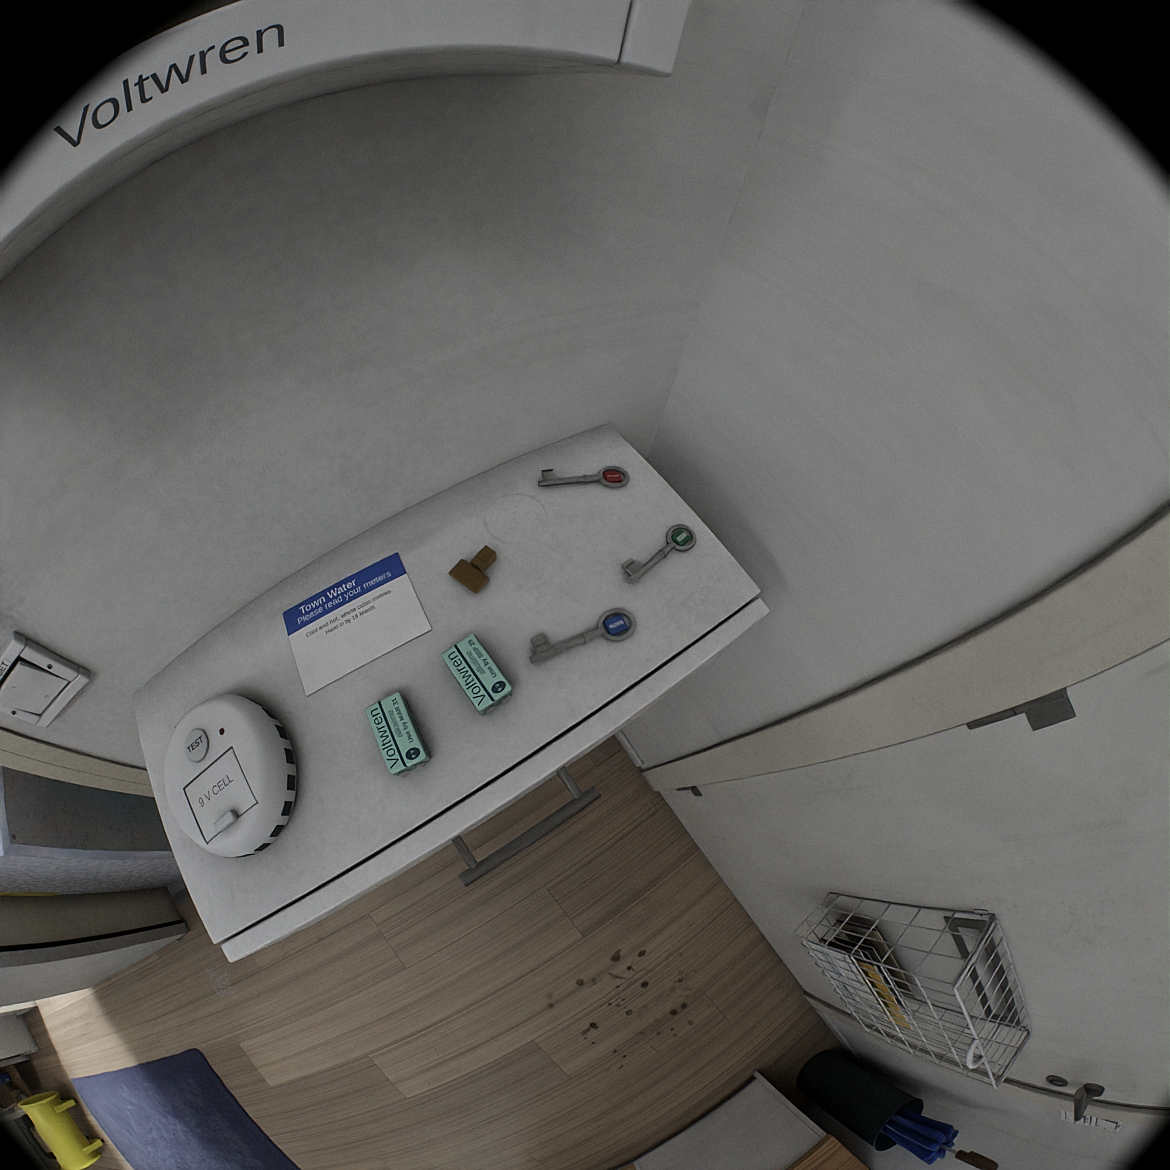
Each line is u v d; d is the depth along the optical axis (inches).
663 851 44.76
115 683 8.22
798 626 16.73
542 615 12.01
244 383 5.93
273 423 7.23
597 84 3.49
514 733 10.77
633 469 14.45
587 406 13.75
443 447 11.56
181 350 4.28
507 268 7.44
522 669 11.39
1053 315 3.30
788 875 28.84
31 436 2.48
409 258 5.96
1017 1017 8.73
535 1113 30.77
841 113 3.36
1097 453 4.06
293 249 4.30
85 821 15.33
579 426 14.50
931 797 13.53
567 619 12.06
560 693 11.29
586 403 13.58
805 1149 18.61
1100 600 5.09
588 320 10.23
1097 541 4.93
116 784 10.58
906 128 2.60
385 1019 33.32
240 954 7.41
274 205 3.28
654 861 44.25
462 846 11.28
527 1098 31.60
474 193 5.26
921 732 12.45
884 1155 16.45
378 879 9.07
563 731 11.00
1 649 3.70
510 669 11.35
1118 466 3.64
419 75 2.04
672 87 3.77
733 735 26.21
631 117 4.51
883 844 17.43
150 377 4.14
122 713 9.15
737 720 24.89
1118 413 3.06
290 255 4.36
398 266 5.99
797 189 6.17
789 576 15.80
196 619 9.63
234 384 5.77
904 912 17.53
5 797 8.01
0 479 2.19
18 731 5.06
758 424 13.05
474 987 36.63
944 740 12.08
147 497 5.90
